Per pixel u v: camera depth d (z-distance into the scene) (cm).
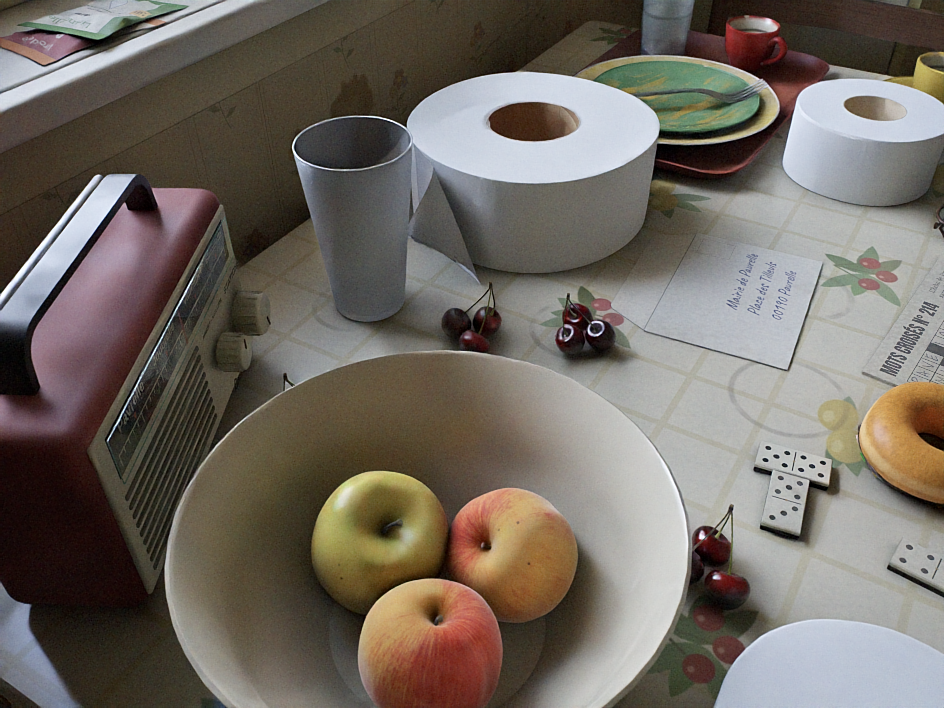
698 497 57.5
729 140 90.7
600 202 74.7
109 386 45.1
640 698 46.9
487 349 67.5
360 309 71.1
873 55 145.0
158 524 50.6
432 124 80.2
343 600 45.5
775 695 37.2
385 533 46.4
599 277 76.8
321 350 69.5
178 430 53.3
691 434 62.0
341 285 69.8
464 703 40.7
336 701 43.7
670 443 61.3
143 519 48.7
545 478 51.8
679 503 42.9
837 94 89.2
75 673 48.3
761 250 79.5
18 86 61.7
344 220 64.7
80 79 62.5
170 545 41.2
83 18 68.0
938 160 85.6
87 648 49.5
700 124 94.2
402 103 103.2
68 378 44.8
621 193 75.9
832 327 71.1
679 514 42.5
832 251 79.6
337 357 68.8
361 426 52.2
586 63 113.8
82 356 46.1
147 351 48.7
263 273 77.8
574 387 49.6
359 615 48.9
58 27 67.4
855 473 59.0
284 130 87.0
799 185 88.9
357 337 70.7
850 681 37.7
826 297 74.3
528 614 45.6
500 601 44.4
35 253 50.8
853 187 84.8
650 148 76.9
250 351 60.5
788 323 71.3
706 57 114.2
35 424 42.3
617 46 113.3
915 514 56.3
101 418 44.0
